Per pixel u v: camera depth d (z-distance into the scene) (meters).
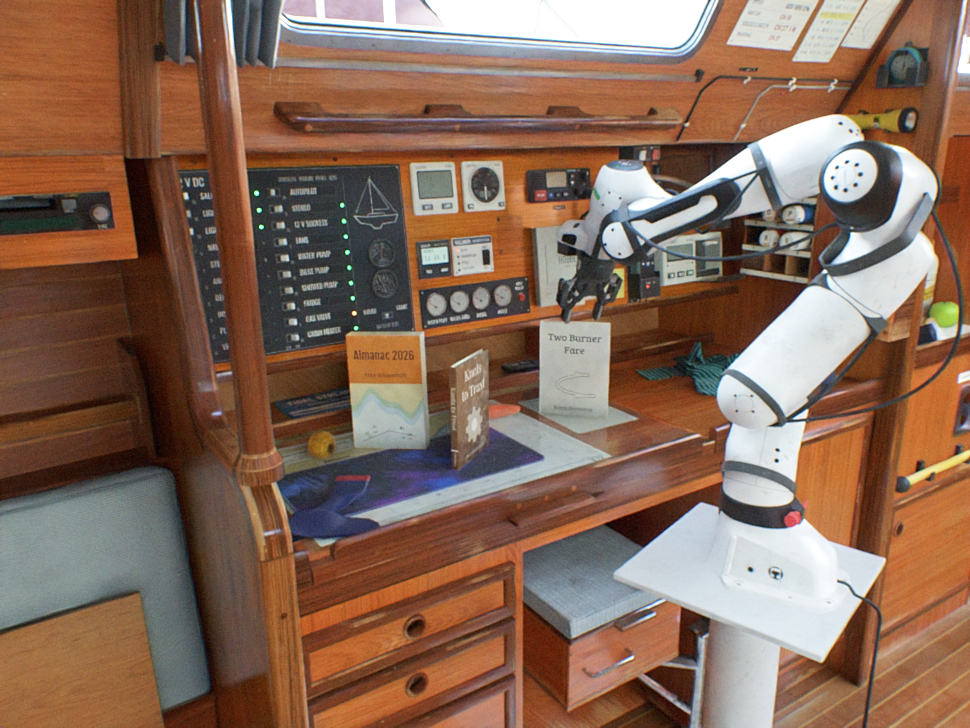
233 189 0.835
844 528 1.930
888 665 2.157
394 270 1.609
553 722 1.899
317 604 1.152
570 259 1.824
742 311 2.195
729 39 1.509
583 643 1.594
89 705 1.268
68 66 0.970
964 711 1.984
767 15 1.513
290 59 1.095
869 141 1.021
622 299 1.970
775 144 1.162
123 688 1.295
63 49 0.954
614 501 1.461
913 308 1.780
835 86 1.792
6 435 1.344
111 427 1.630
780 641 1.126
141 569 1.358
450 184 1.648
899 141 1.753
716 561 1.295
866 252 1.061
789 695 2.045
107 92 1.015
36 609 1.269
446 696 1.312
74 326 1.570
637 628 1.681
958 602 2.399
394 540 1.177
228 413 1.748
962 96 2.108
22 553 1.253
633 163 1.386
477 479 1.383
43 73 0.962
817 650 1.101
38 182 1.027
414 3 3.582
